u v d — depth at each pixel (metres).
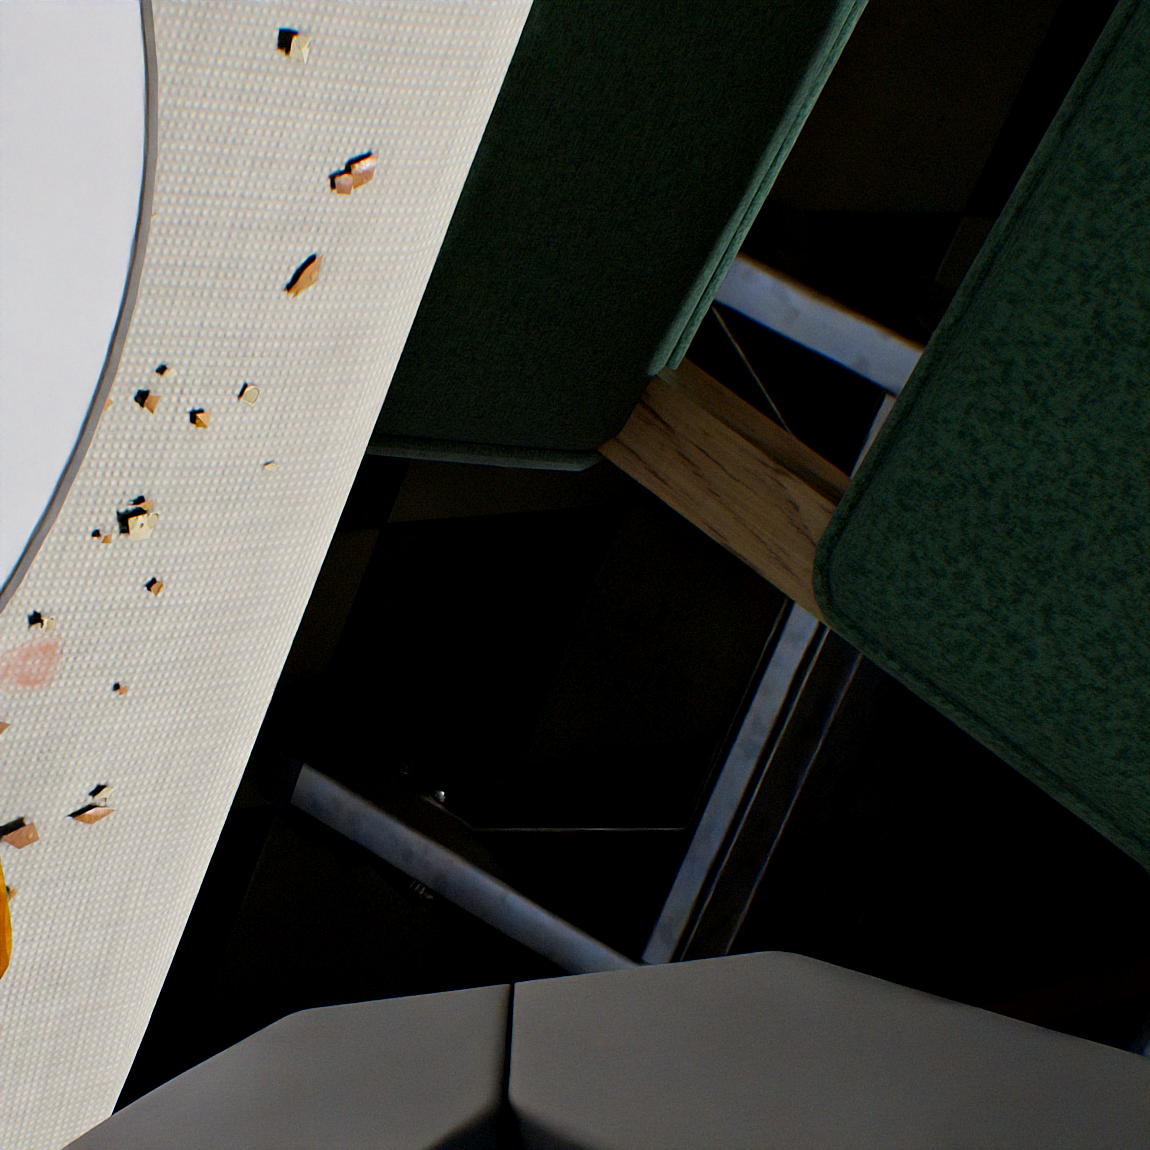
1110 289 0.916
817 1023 0.142
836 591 0.989
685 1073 0.136
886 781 2.342
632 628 2.010
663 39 0.928
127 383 0.492
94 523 0.507
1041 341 0.931
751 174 0.998
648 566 1.978
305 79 0.474
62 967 0.573
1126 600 0.917
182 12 0.452
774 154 1.000
